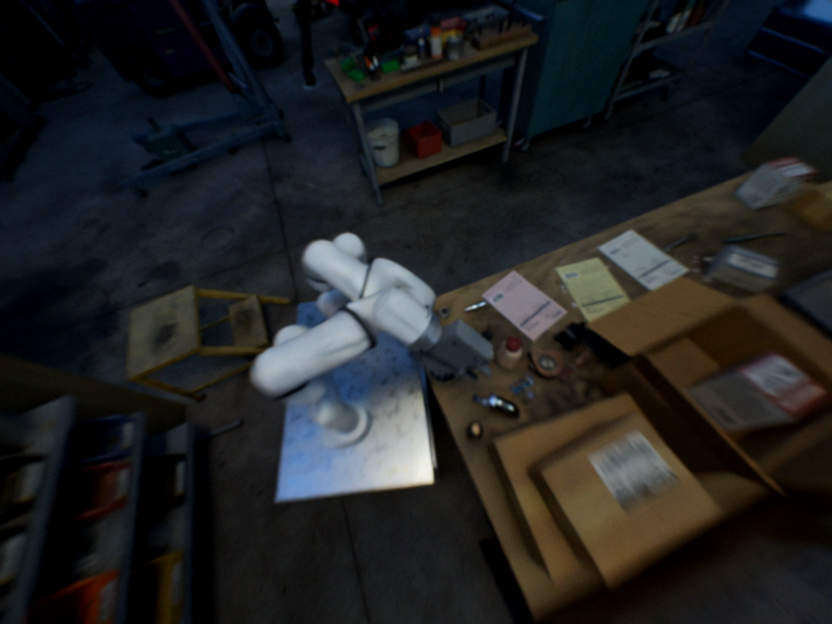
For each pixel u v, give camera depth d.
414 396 0.971
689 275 0.881
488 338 0.821
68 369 1.991
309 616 1.227
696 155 2.368
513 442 0.574
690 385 0.724
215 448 1.618
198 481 1.541
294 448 0.930
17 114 3.785
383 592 1.240
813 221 0.906
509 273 0.956
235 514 1.446
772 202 0.956
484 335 0.820
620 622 0.447
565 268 0.940
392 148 2.261
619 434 0.474
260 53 4.164
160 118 3.823
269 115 3.104
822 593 0.345
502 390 0.771
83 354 2.040
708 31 2.348
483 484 0.671
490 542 1.284
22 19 4.955
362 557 1.307
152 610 1.057
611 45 2.109
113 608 0.867
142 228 2.687
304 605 1.247
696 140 2.459
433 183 2.554
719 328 0.702
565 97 2.305
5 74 4.583
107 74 4.911
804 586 0.365
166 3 3.499
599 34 2.015
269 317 2.025
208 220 2.639
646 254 0.934
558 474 0.456
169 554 1.085
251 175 2.926
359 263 0.619
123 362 1.970
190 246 2.488
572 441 0.563
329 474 0.882
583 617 0.497
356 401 0.909
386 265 0.619
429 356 0.529
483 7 4.557
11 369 1.054
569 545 0.488
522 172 2.498
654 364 0.495
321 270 0.604
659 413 0.596
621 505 0.428
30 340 2.158
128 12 3.446
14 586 0.695
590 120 2.626
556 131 2.737
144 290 2.287
